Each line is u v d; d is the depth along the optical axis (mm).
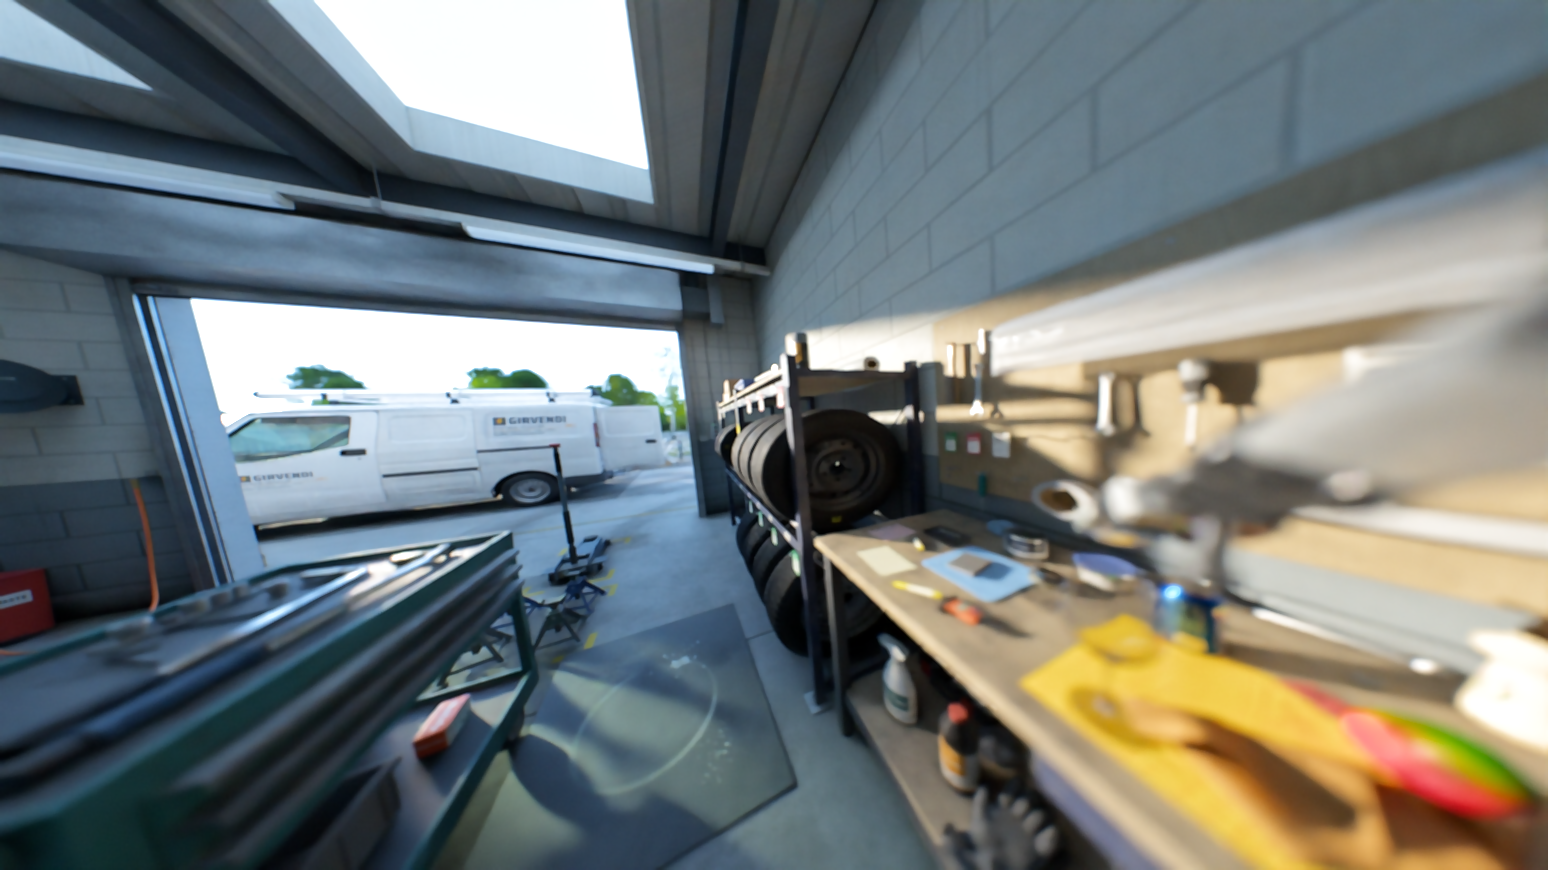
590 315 2655
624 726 967
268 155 1589
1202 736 285
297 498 3081
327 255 1788
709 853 675
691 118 1524
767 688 1084
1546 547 273
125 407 1787
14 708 400
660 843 692
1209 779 273
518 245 2480
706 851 678
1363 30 377
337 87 1318
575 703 1057
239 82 1257
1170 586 428
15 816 265
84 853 280
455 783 698
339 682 457
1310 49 408
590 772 842
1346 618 431
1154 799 264
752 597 1651
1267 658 401
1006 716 357
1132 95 561
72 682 441
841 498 1137
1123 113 574
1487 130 318
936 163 966
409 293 2066
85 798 282
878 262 1282
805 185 1822
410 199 1805
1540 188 262
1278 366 445
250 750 363
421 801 666
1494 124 316
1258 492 190
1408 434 112
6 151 1224
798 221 1972
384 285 1943
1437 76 344
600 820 738
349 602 589
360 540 2905
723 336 3185
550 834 716
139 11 1025
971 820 578
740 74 1206
